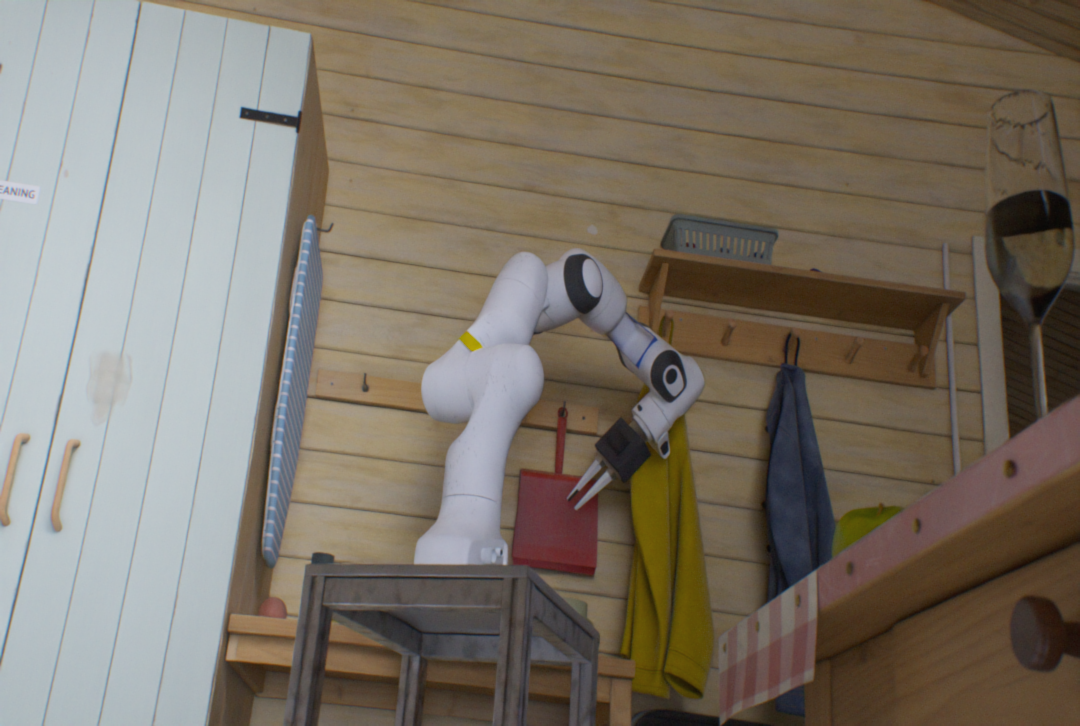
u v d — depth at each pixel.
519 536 2.714
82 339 2.243
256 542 2.391
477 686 2.186
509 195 3.052
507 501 2.791
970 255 3.149
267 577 2.598
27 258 2.281
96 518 2.142
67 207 2.323
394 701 2.596
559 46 3.213
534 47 3.203
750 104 3.224
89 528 2.135
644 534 2.567
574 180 3.088
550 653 2.006
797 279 2.863
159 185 2.360
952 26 3.375
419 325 2.907
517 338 2.065
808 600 0.918
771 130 3.205
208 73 2.452
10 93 2.385
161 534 2.145
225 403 2.234
